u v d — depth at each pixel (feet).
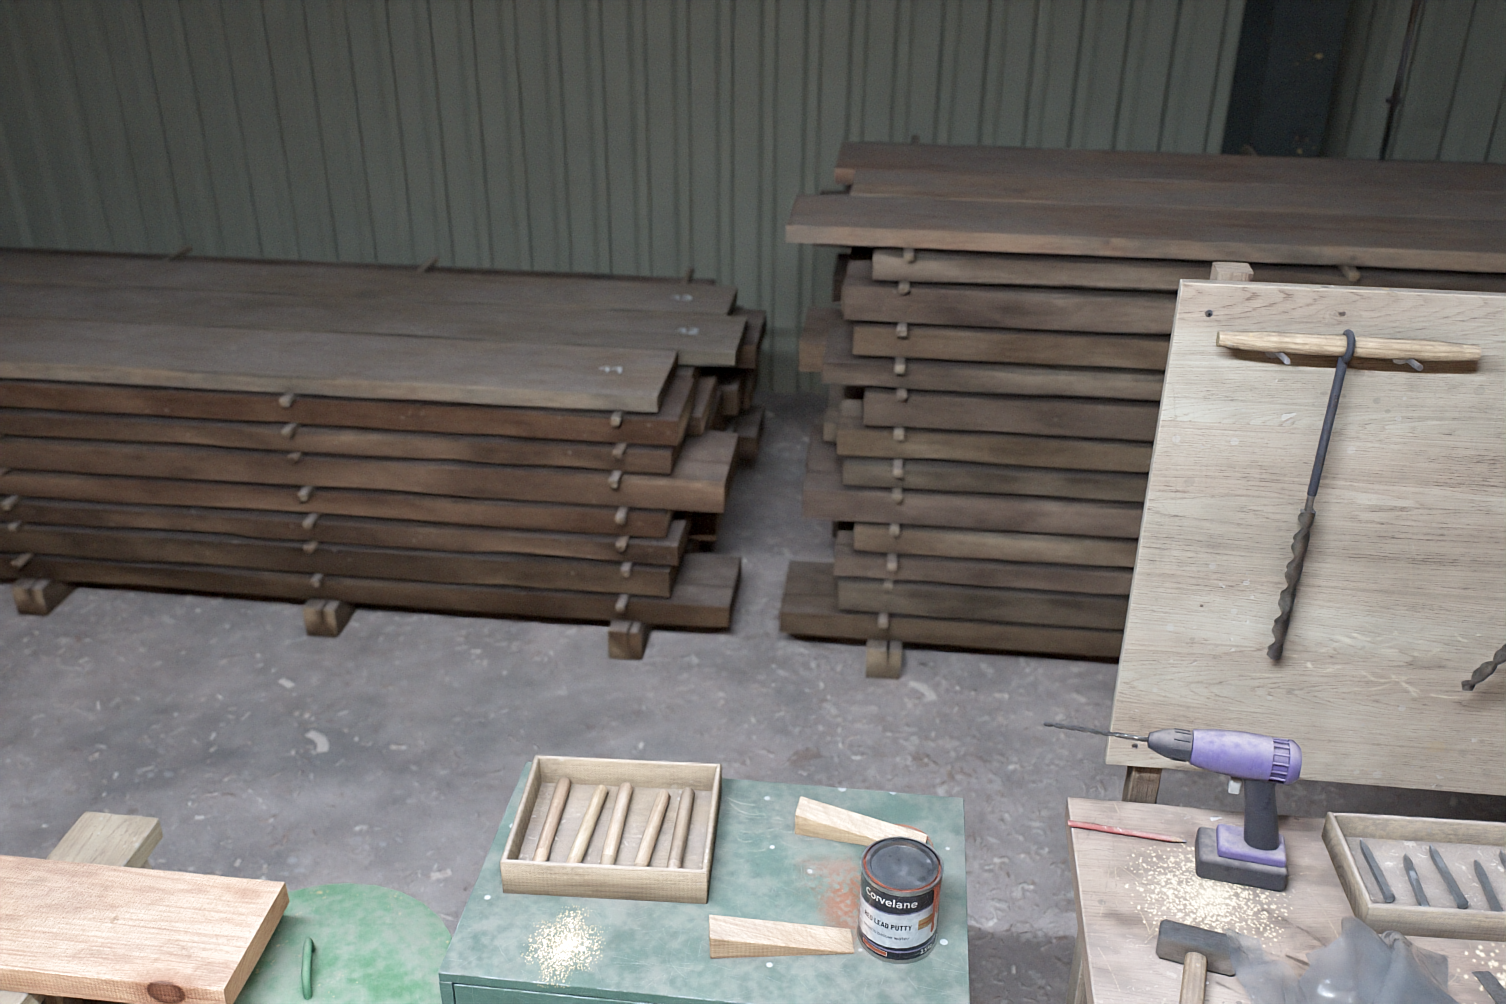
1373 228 11.199
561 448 12.382
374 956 7.472
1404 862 6.634
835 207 11.667
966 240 11.071
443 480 12.690
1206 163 13.089
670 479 12.432
